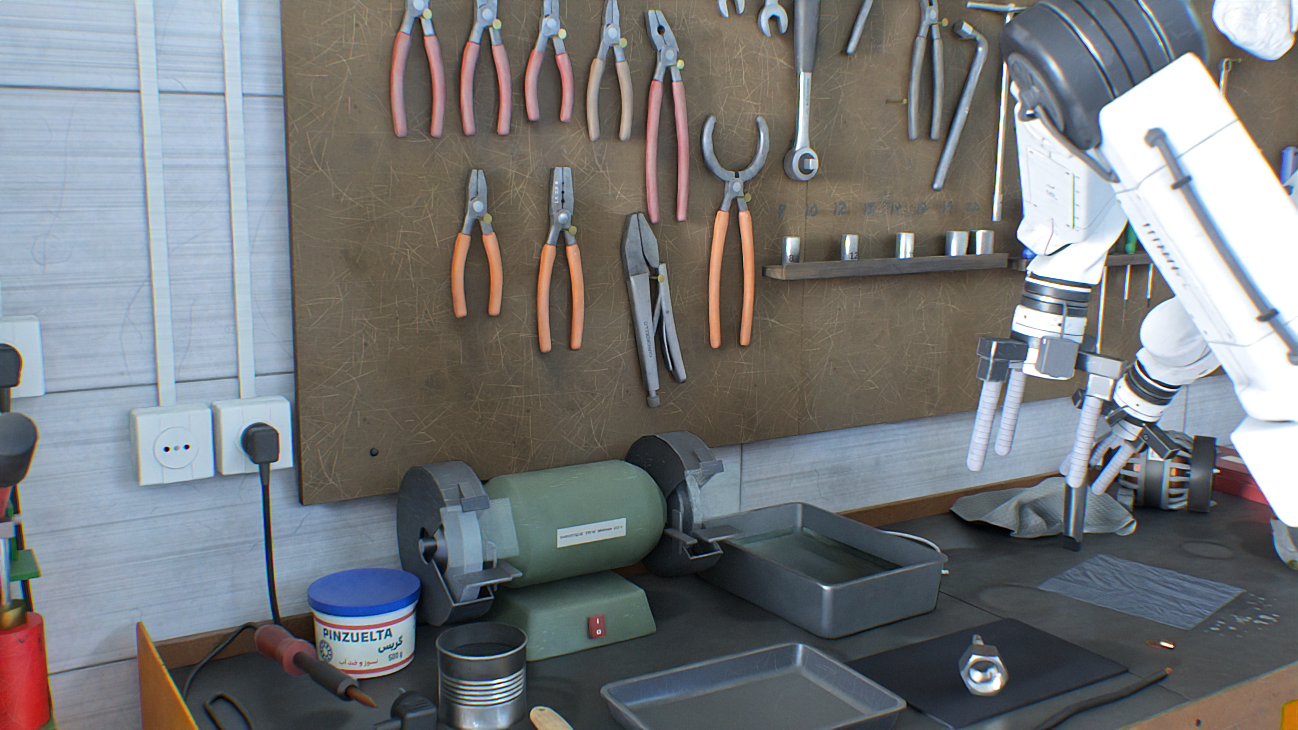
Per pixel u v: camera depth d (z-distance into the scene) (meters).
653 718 1.162
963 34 1.678
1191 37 0.769
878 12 1.611
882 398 1.727
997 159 1.758
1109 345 1.980
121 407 1.218
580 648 1.321
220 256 1.246
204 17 1.201
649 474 1.443
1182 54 0.774
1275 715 1.334
